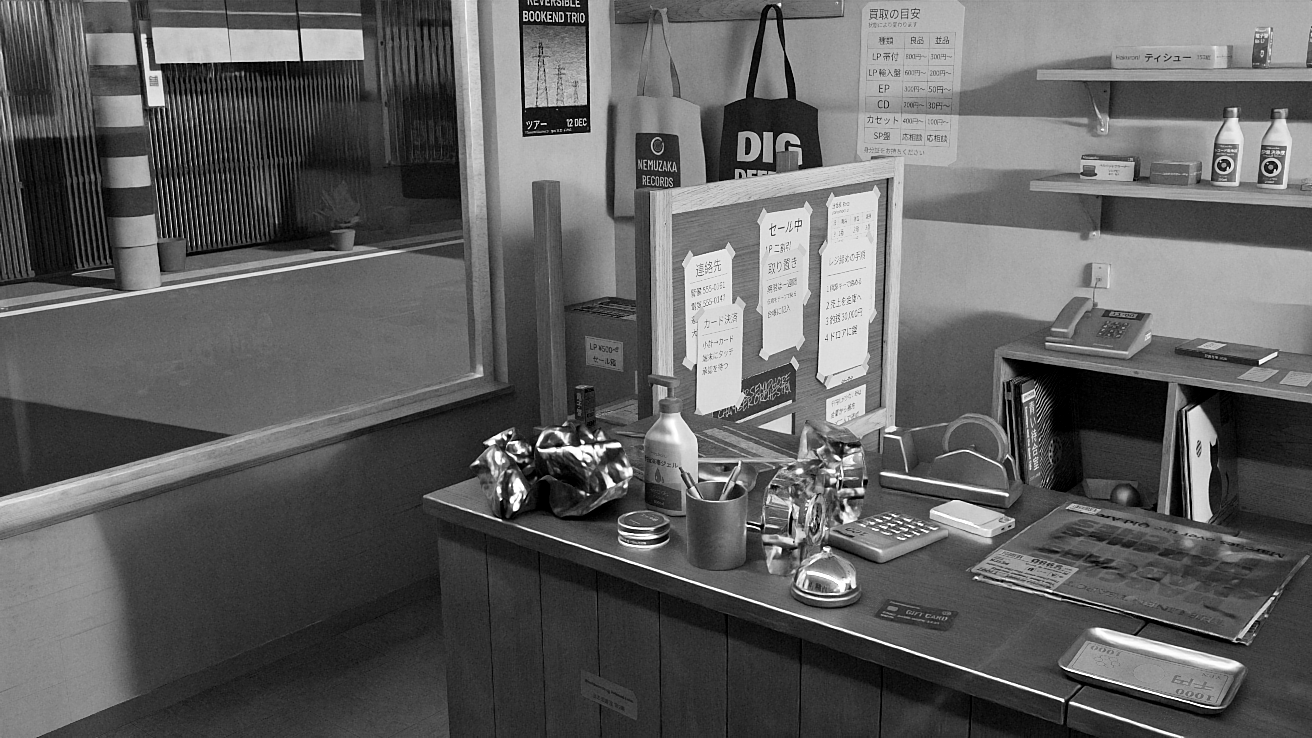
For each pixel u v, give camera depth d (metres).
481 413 3.778
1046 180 2.927
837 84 3.478
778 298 2.639
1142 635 1.423
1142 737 1.238
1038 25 3.088
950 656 1.380
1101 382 3.149
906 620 1.466
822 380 2.823
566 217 3.932
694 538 1.617
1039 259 3.206
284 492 3.279
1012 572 1.575
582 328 3.815
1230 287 2.923
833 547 1.686
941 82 3.279
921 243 3.410
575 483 1.899
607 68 3.973
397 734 2.967
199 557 3.115
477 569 1.883
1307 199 2.573
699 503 1.598
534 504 1.815
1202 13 2.844
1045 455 3.033
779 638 1.532
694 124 3.755
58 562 2.840
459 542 1.898
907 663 1.400
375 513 3.523
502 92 3.650
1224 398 2.877
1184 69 2.676
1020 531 1.732
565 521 1.793
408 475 3.595
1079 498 1.854
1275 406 2.897
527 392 3.916
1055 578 1.555
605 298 4.037
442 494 1.910
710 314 2.465
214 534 3.138
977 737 1.379
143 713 3.058
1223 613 1.453
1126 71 2.752
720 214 2.449
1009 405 2.959
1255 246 2.870
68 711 2.912
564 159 3.887
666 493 1.798
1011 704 1.325
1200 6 2.843
